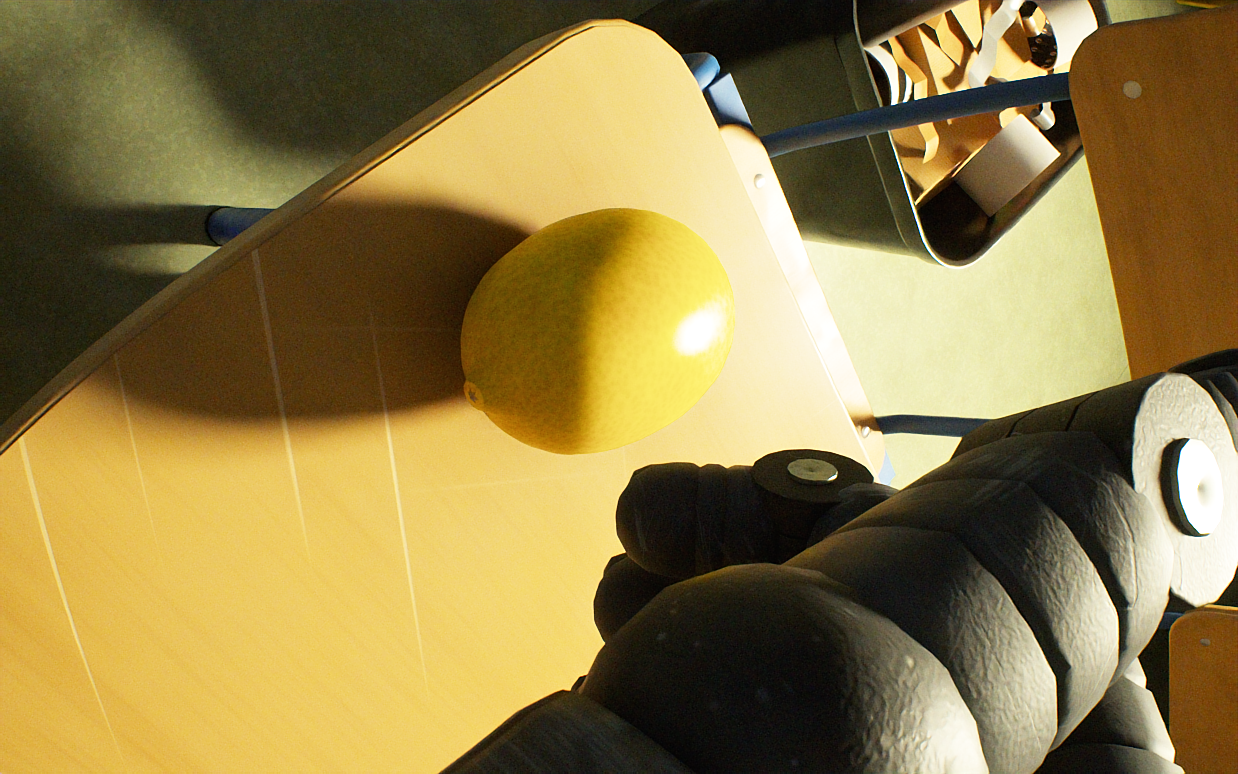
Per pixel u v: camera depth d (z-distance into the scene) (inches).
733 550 3.67
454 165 7.59
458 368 7.96
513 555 8.68
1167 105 16.81
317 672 7.75
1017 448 2.09
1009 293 63.17
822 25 24.90
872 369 56.11
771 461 3.91
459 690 8.62
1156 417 2.06
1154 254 19.40
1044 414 2.36
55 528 6.27
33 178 28.70
